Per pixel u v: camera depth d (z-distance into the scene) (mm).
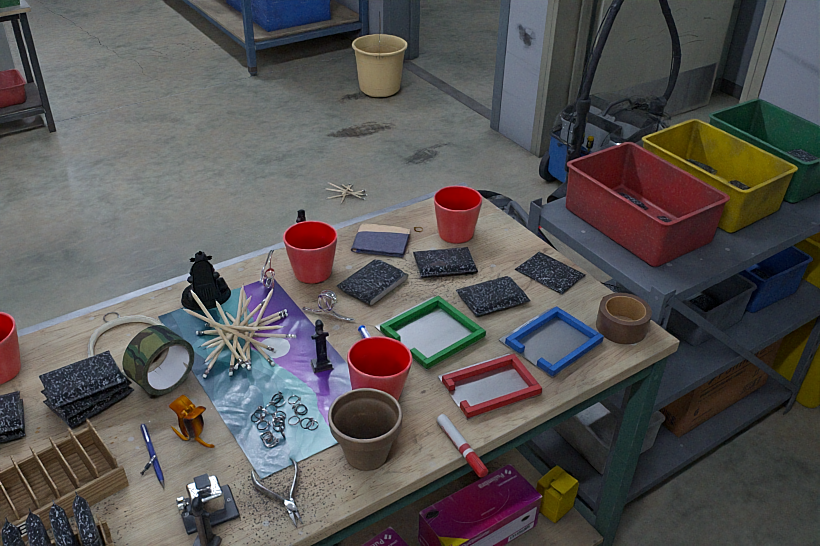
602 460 2116
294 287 1637
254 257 1717
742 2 4149
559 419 1437
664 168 1861
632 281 1687
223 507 1176
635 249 1746
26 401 1364
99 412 1349
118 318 1523
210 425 1333
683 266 1729
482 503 1810
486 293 1604
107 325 1512
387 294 1626
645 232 1701
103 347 1478
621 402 1883
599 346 1515
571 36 3471
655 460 2193
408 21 4553
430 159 3727
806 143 2073
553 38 3421
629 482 1777
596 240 1801
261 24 4498
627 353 1501
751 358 2062
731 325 2108
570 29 3446
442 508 1797
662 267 1724
